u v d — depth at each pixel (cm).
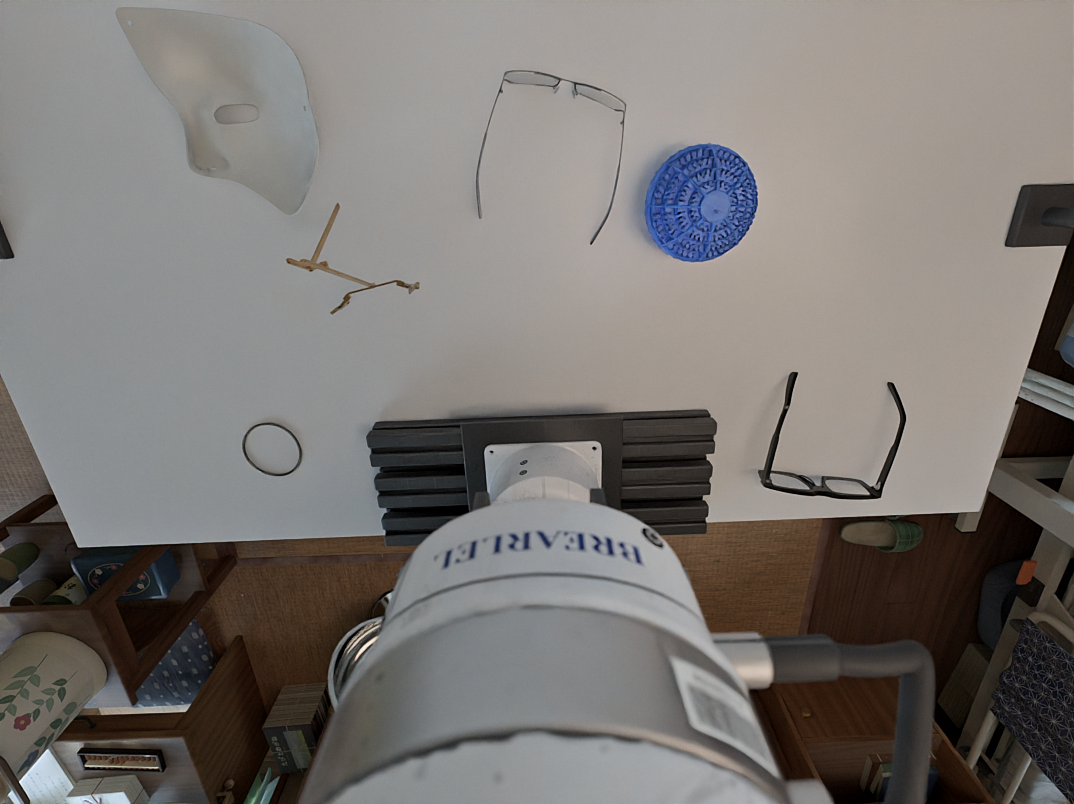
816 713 152.3
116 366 59.6
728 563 159.4
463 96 50.3
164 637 125.7
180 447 63.5
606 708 6.6
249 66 48.3
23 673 96.5
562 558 11.1
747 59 49.6
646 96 50.6
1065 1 48.4
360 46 48.6
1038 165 53.7
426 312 58.0
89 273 55.7
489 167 52.7
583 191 53.7
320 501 66.8
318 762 7.7
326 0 47.2
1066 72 50.6
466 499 62.5
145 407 61.5
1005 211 55.3
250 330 58.3
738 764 6.7
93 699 112.0
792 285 57.8
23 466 141.9
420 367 60.4
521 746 6.1
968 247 56.6
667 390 62.1
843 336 60.1
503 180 53.1
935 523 155.3
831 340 60.2
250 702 169.1
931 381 62.4
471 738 6.3
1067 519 115.6
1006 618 157.8
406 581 12.1
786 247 56.2
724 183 45.7
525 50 49.0
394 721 6.9
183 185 52.7
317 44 48.5
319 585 159.0
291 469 65.0
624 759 6.0
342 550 154.4
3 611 103.0
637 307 58.3
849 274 57.4
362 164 52.3
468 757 6.0
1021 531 157.1
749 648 11.3
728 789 6.2
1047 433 144.8
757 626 169.1
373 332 58.7
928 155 53.1
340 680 149.2
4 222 53.6
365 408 62.2
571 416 62.2
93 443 63.1
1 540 130.4
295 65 46.1
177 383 60.5
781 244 56.1
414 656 7.8
